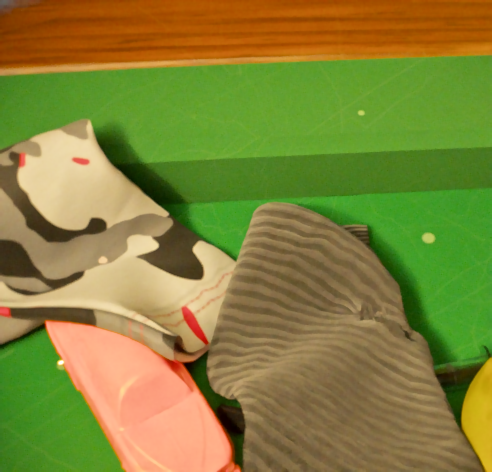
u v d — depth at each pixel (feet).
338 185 1.603
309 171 1.566
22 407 1.407
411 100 1.566
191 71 1.578
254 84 1.569
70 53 1.586
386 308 1.450
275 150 1.524
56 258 1.472
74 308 1.355
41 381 1.430
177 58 1.591
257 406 1.244
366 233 1.571
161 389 1.326
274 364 1.363
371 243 1.582
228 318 1.436
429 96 1.572
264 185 1.585
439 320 1.513
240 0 1.665
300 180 1.583
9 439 1.380
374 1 1.678
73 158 1.413
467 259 1.574
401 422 1.301
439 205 1.628
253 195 1.604
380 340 1.414
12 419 1.396
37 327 1.476
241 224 1.590
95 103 1.534
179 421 1.325
